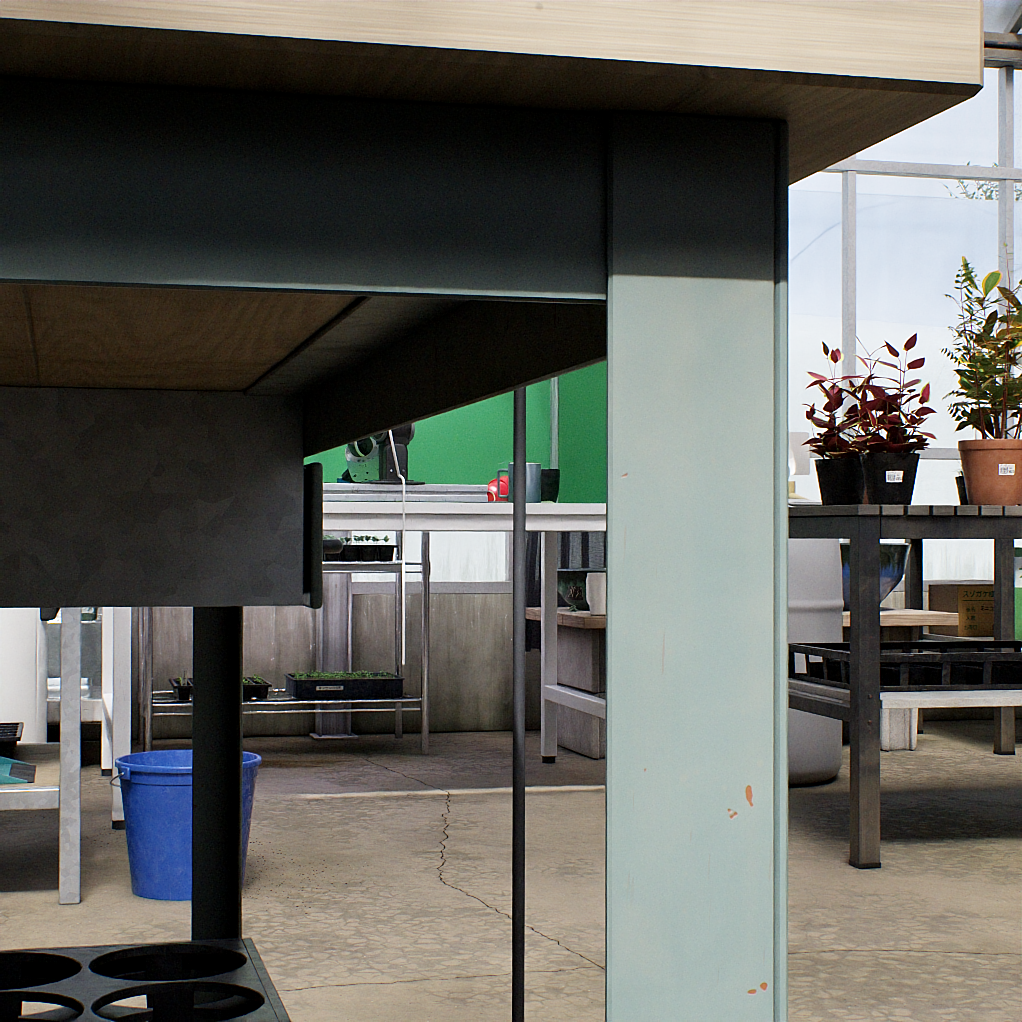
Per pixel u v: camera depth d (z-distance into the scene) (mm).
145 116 354
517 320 589
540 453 5116
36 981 1456
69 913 3039
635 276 375
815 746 4601
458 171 369
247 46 328
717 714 378
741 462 380
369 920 2990
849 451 3818
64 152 350
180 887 3146
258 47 328
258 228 359
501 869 3451
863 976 2617
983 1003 2467
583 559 5691
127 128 353
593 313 504
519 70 343
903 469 3552
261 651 5711
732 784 378
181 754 3366
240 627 1546
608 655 373
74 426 1081
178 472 1095
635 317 374
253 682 5322
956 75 359
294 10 328
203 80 351
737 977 378
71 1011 1354
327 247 362
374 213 365
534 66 341
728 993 377
